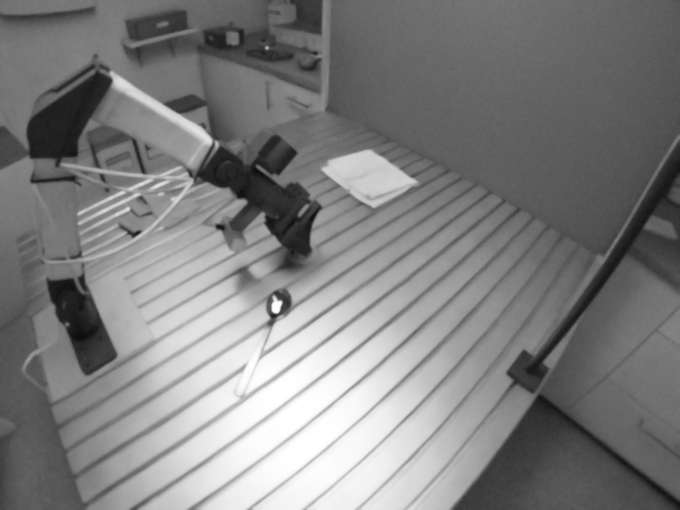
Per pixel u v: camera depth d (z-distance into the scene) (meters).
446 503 0.410
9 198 1.345
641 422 0.977
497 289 0.691
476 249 0.790
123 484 0.399
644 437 1.003
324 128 1.172
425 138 1.026
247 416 0.495
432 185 0.947
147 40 1.748
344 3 0.979
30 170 1.384
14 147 1.384
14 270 1.491
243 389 0.522
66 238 0.435
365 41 1.003
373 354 0.581
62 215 0.413
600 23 0.536
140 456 0.432
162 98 2.272
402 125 1.066
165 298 0.643
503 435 0.478
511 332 0.616
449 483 0.430
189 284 0.671
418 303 0.660
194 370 0.550
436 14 0.793
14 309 1.556
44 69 1.612
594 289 0.393
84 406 0.473
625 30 0.512
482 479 1.180
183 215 0.811
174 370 0.539
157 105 0.424
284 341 0.606
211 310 0.645
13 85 1.546
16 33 1.446
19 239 0.742
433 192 0.923
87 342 0.534
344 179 0.932
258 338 0.594
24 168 1.354
